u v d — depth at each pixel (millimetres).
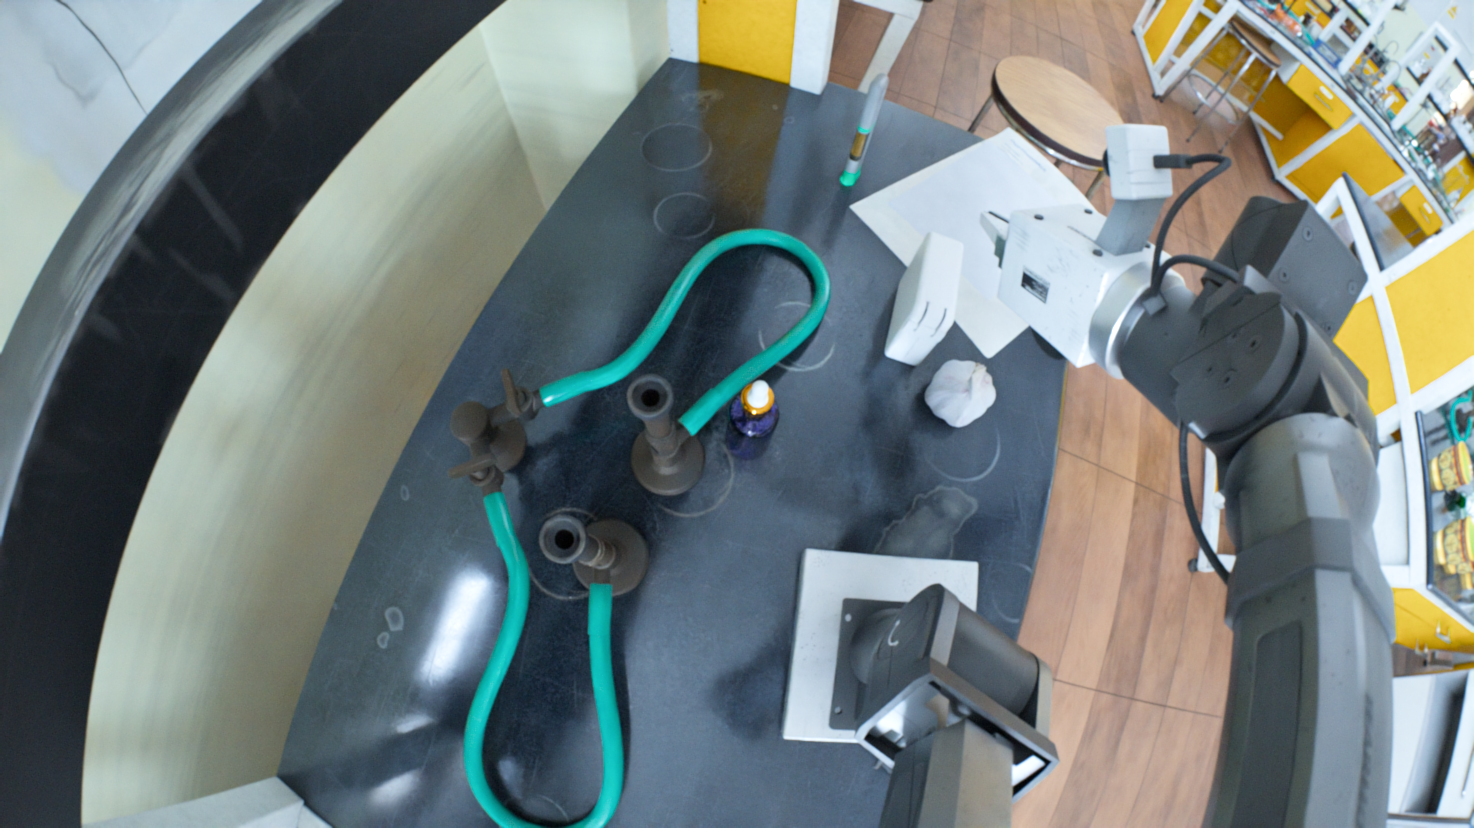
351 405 664
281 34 128
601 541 324
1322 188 1611
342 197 516
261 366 483
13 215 144
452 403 440
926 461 431
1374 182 1280
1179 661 1062
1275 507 89
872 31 1920
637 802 332
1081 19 2200
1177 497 1233
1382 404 594
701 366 456
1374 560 61
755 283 487
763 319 473
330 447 643
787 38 538
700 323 471
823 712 345
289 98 78
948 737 176
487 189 789
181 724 398
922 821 141
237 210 80
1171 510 1219
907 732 201
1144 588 1143
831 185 533
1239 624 82
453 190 711
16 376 79
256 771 546
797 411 444
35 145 143
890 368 460
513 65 650
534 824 316
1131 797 931
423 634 370
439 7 106
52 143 159
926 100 1754
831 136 561
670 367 455
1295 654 60
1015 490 422
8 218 140
